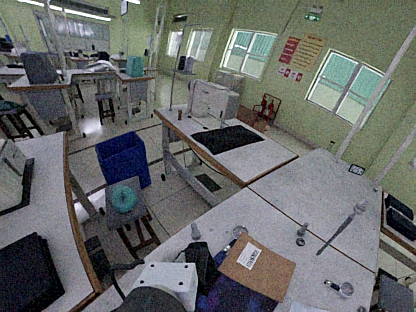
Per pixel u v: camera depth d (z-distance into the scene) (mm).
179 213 1097
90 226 488
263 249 493
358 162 3261
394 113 2533
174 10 2238
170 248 344
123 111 1410
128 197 513
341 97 2811
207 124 903
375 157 3075
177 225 1021
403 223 959
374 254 724
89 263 155
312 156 1211
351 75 2522
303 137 3440
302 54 2518
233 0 1890
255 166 807
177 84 3330
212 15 2294
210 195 1000
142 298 76
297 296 437
